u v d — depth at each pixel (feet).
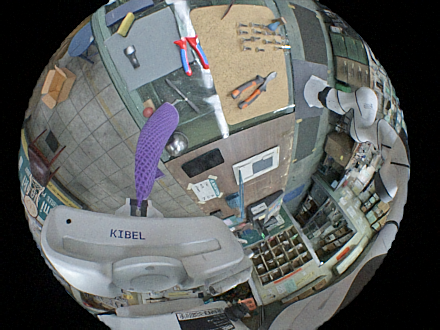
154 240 0.298
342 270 3.229
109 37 0.476
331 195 7.605
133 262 0.177
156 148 0.687
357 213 5.459
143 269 0.185
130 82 0.849
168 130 0.852
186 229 0.393
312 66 1.358
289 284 4.702
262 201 2.695
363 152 4.669
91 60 1.715
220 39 0.798
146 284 0.195
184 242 0.334
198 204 2.212
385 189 0.360
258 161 1.861
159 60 0.812
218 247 0.362
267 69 1.065
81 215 0.229
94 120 3.070
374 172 4.013
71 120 2.615
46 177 1.931
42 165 1.630
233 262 0.308
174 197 6.494
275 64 1.034
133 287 0.189
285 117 1.528
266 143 1.733
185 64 0.851
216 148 1.563
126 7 0.276
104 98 2.810
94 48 1.587
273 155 1.836
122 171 4.669
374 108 0.603
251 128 1.515
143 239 0.284
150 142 0.666
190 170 1.642
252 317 4.291
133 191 5.508
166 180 5.631
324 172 9.221
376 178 0.498
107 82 2.548
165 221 0.393
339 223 8.230
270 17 0.640
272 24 0.643
